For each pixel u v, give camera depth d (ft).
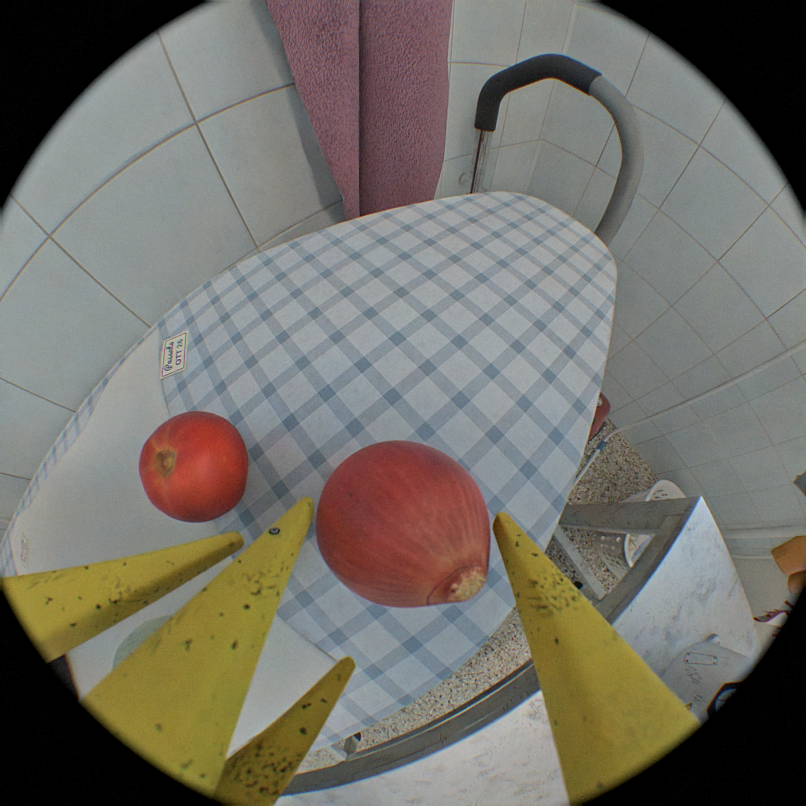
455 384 0.568
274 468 0.513
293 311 0.648
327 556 0.283
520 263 0.696
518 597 0.219
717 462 2.026
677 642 0.566
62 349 0.637
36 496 0.445
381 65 0.486
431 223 0.762
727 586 0.607
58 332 0.588
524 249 0.719
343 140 0.681
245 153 0.735
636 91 0.807
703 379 1.845
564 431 0.526
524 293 0.655
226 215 0.893
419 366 0.584
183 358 0.607
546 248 0.725
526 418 0.538
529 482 0.493
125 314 0.824
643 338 2.287
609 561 2.560
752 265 0.930
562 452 0.510
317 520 0.319
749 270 0.973
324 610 0.416
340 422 0.545
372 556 0.251
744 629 0.475
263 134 0.716
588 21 0.561
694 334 1.727
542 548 0.448
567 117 1.374
